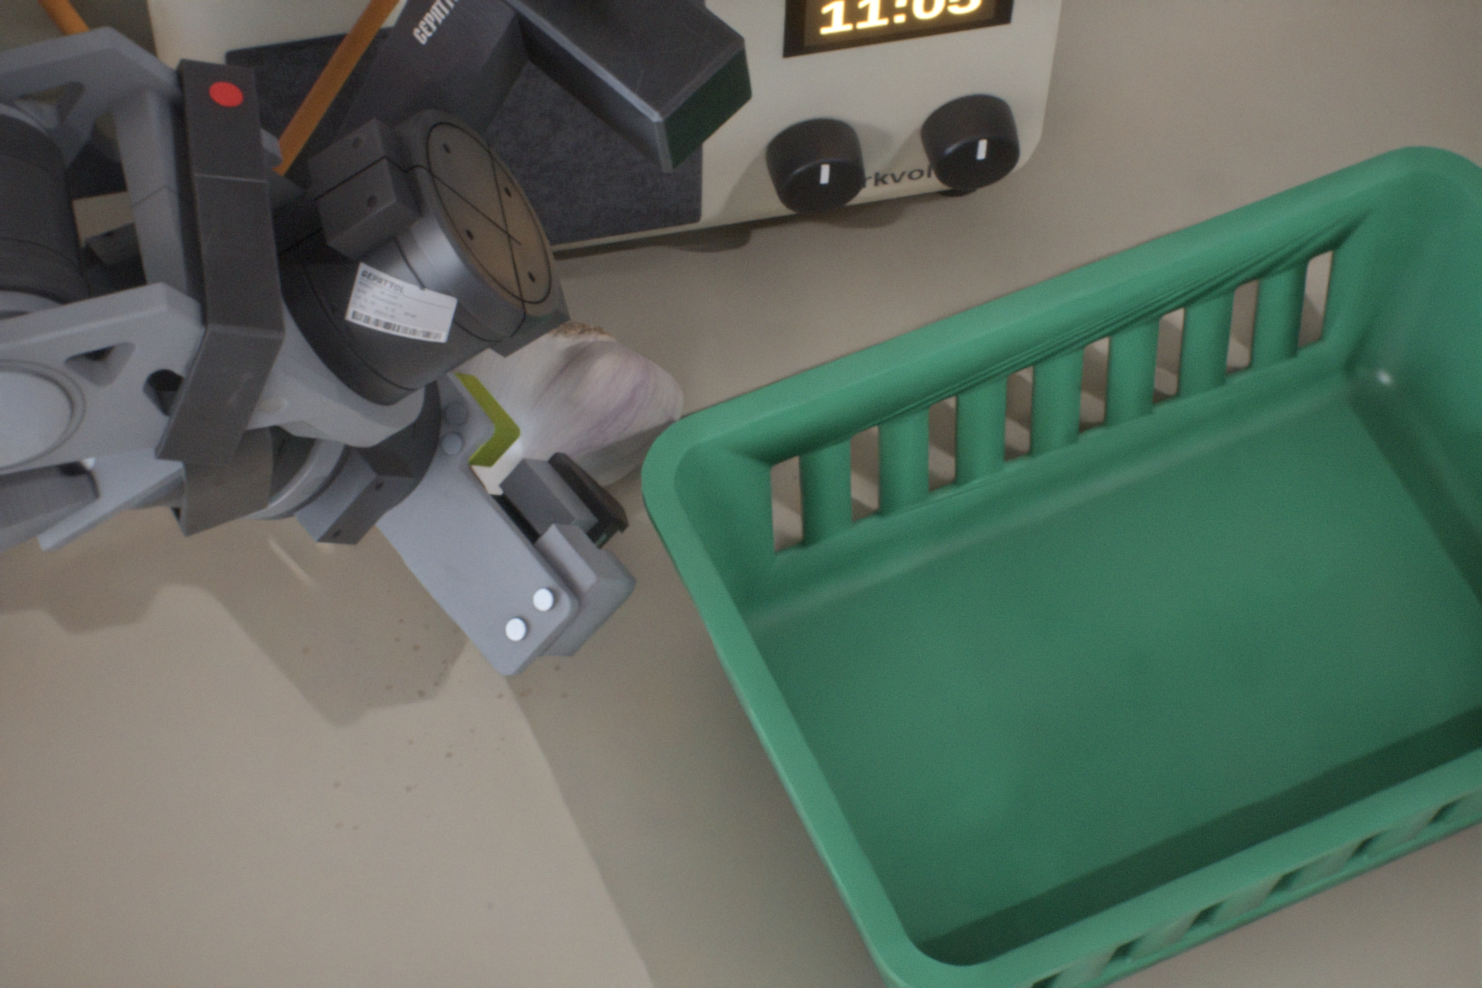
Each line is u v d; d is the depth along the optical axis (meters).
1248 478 1.001
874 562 0.979
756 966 0.919
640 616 0.975
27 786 0.942
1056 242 1.048
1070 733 0.955
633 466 0.976
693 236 1.046
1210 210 1.056
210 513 0.820
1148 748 0.954
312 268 0.784
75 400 0.747
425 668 0.965
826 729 0.954
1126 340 0.958
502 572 0.880
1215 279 0.956
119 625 0.970
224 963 0.916
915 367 0.924
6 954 0.916
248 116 0.781
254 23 0.903
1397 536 0.992
